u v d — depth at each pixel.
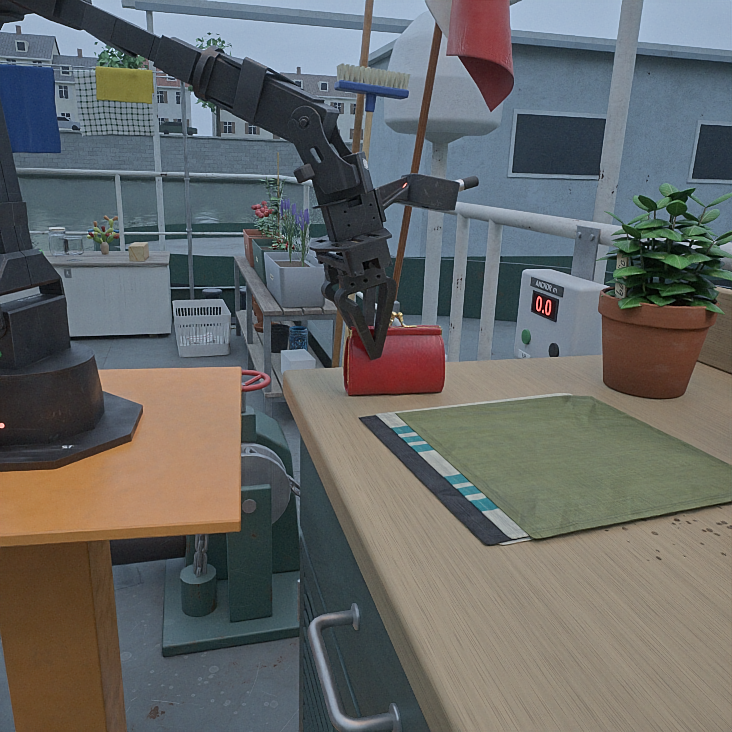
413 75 2.588
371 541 0.381
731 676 0.286
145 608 1.583
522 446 0.507
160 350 3.729
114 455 0.646
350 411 0.580
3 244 0.624
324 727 0.631
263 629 1.481
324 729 0.629
